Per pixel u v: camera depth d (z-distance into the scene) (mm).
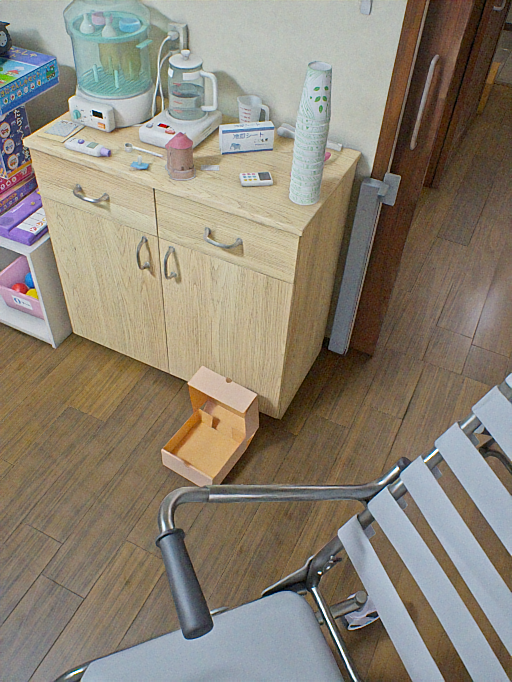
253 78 1751
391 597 961
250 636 1063
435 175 3131
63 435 2017
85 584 1679
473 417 914
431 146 1688
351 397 2185
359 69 1596
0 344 2288
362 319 2224
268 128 1668
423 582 941
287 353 1830
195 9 1694
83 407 2101
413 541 963
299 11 1569
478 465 891
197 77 1646
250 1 1610
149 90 1766
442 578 920
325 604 1148
